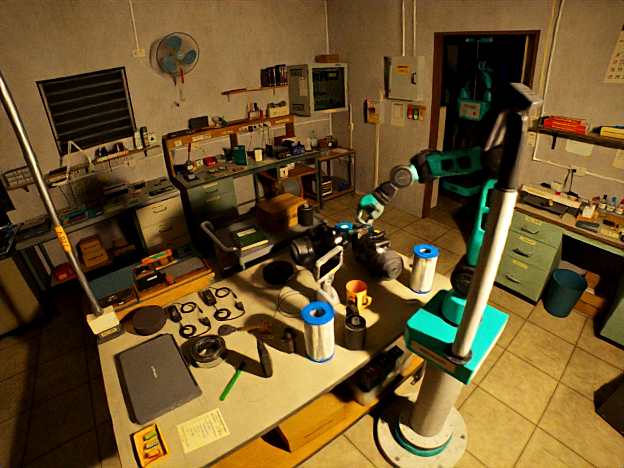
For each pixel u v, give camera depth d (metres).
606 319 1.744
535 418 1.406
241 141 3.580
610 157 1.842
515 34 2.077
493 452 1.292
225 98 3.260
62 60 2.158
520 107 0.487
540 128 2.017
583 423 1.337
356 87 3.694
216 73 3.085
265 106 3.595
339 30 3.537
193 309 1.341
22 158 2.226
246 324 1.253
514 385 1.610
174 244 2.847
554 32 1.846
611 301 1.908
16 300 2.017
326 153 3.720
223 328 1.225
